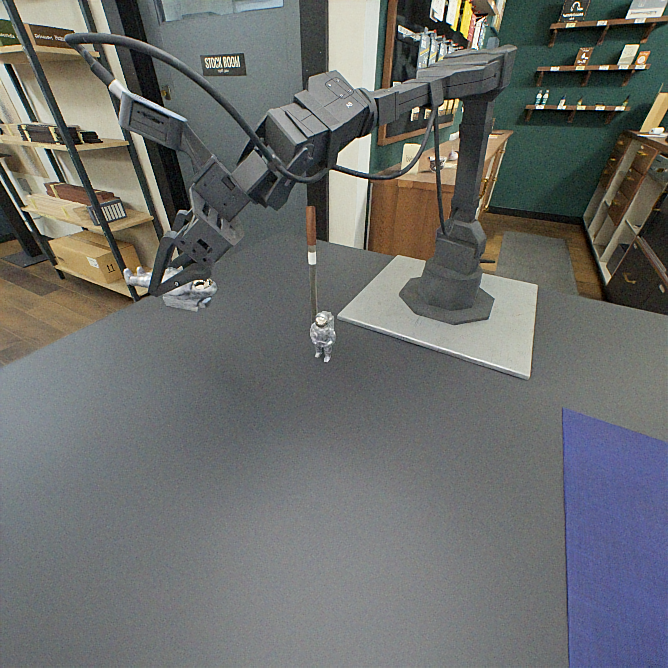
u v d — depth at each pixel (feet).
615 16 9.124
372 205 4.961
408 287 2.527
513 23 10.132
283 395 1.696
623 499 1.262
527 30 10.070
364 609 0.990
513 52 1.350
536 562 1.093
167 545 1.128
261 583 1.041
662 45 9.006
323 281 2.745
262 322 2.242
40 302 7.349
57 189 7.041
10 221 8.648
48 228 9.654
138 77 5.111
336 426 1.539
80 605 0.994
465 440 1.481
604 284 8.096
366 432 1.513
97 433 1.499
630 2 8.705
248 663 0.894
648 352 2.003
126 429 1.518
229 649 0.917
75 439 1.472
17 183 9.067
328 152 1.063
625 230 7.941
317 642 0.930
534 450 1.441
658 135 8.468
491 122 1.636
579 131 10.725
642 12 8.570
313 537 1.151
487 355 1.911
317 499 1.260
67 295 7.613
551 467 1.375
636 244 6.608
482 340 2.029
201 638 0.935
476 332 2.098
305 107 1.004
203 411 1.607
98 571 1.065
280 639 0.934
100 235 7.951
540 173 11.806
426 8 4.597
